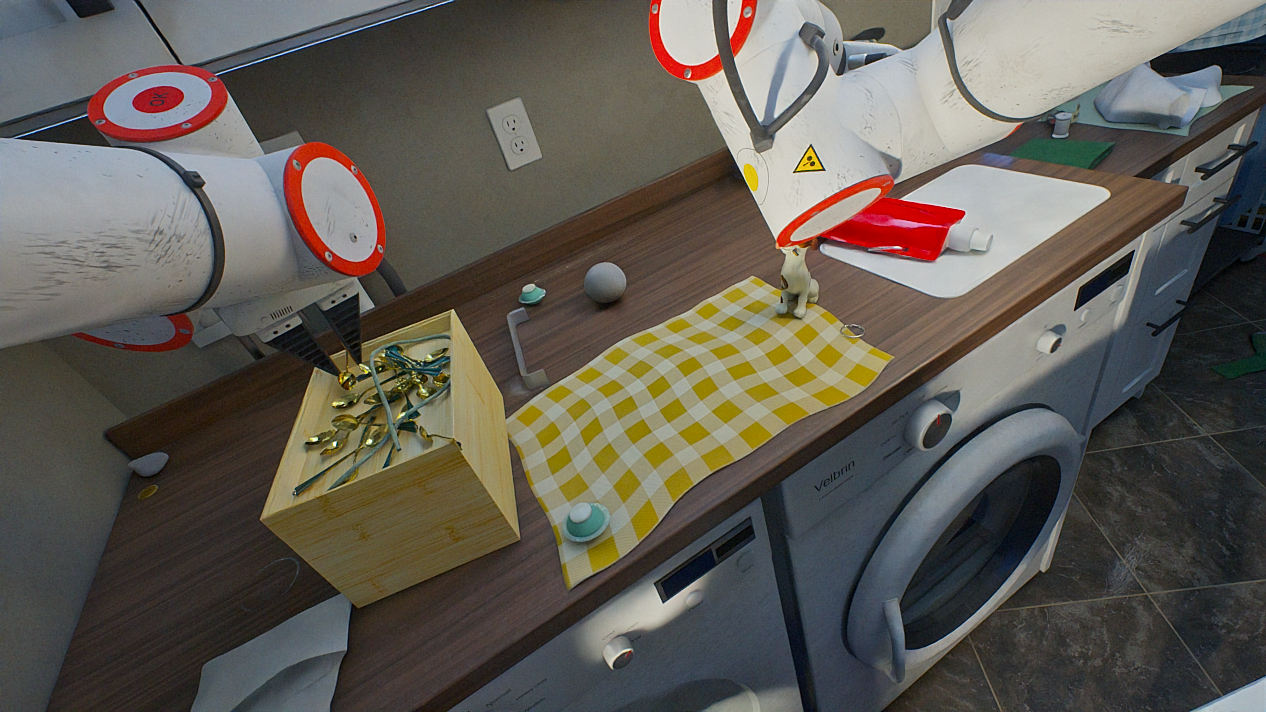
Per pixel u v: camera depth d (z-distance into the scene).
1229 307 1.905
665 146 1.215
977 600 1.098
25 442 0.720
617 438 0.667
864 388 0.633
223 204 0.268
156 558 0.699
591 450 0.660
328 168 0.334
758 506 0.633
